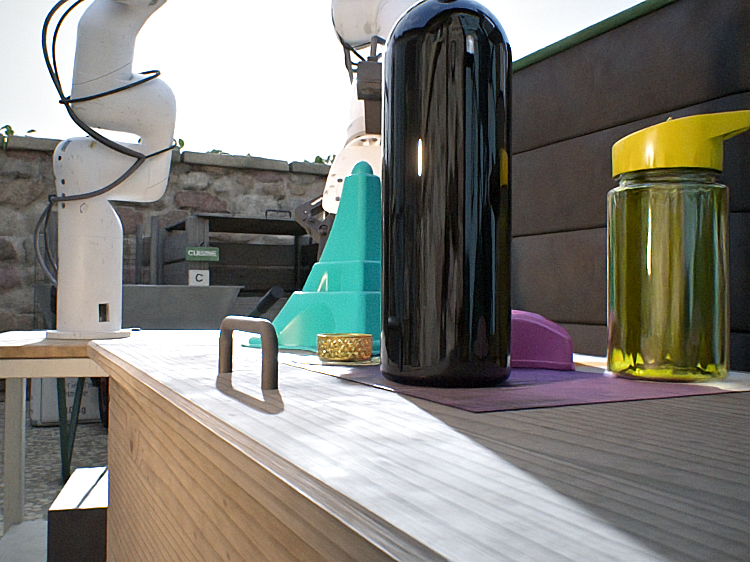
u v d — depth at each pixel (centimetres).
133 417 61.6
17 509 125.4
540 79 87.2
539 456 22.6
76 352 95.2
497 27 39.6
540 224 86.7
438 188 38.2
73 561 100.7
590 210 79.2
